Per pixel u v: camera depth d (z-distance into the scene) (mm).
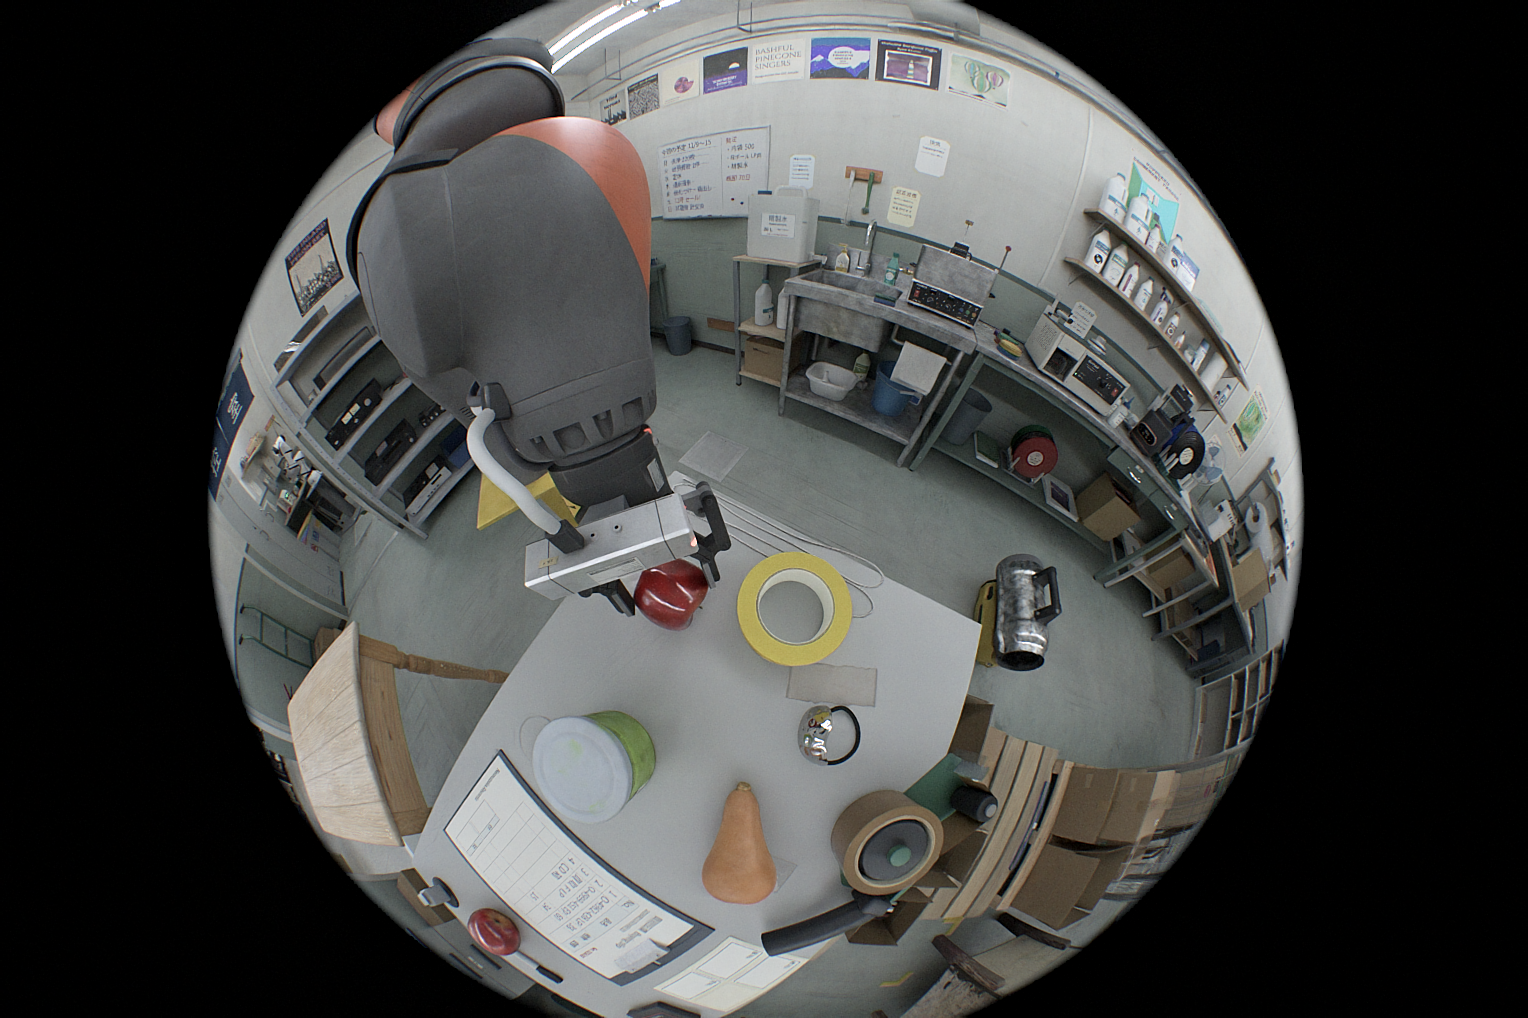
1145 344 480
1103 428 653
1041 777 535
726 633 290
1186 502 444
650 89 520
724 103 618
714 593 315
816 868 148
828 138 693
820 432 1699
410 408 1039
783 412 1796
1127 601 998
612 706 239
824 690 258
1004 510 1415
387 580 990
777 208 942
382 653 329
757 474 1502
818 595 310
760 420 1745
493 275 57
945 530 1333
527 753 193
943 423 1210
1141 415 703
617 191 71
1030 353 851
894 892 106
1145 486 610
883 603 309
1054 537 1308
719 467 1522
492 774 164
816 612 305
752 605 269
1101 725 623
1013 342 820
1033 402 1203
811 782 205
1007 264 790
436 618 944
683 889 129
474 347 75
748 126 737
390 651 363
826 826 177
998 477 1352
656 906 109
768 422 1736
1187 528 454
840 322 1158
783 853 160
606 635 281
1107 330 626
